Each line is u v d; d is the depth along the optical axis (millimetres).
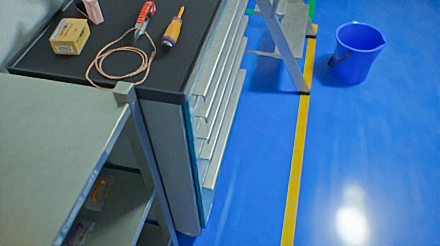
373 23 2549
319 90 2143
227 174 1791
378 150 1856
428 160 1808
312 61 2308
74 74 902
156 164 1100
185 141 979
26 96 841
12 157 730
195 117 977
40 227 632
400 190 1706
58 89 853
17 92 850
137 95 867
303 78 2046
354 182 1741
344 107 2051
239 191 1728
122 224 1017
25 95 843
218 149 1331
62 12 1083
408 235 1567
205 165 1218
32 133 769
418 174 1759
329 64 2134
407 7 2662
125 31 1010
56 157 727
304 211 1653
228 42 1153
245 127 1979
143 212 1039
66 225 645
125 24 1031
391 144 1877
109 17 1056
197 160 1093
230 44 1146
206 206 1363
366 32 2129
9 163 721
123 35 980
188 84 852
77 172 703
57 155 730
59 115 800
